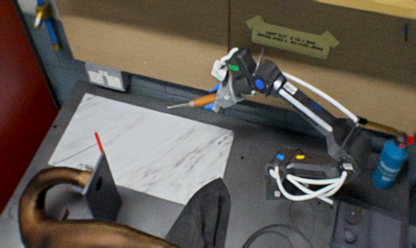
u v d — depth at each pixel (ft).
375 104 4.101
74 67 5.369
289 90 3.444
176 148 4.778
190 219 4.268
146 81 5.120
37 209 3.931
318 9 3.575
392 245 4.071
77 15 4.526
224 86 3.929
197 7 3.956
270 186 4.339
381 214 4.242
